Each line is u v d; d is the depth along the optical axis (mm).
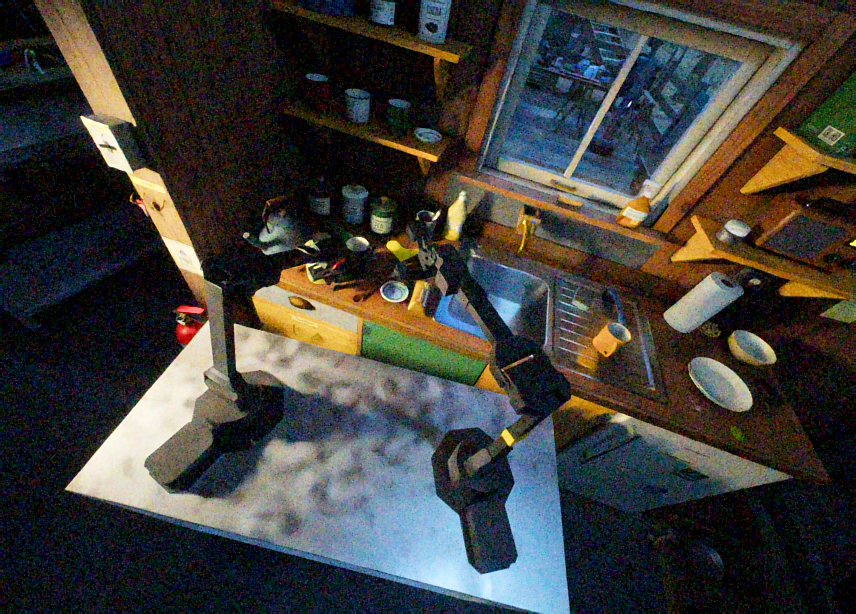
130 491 671
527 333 1297
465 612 1261
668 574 1468
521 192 1187
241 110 1002
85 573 1149
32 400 1470
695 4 781
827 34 753
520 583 687
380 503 736
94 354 1653
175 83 785
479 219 1361
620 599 1376
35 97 1720
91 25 604
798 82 819
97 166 2256
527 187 1227
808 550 1554
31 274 1715
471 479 730
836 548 1584
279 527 676
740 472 1056
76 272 1773
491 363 540
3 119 1430
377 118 1171
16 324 1682
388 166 1336
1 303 1499
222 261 578
